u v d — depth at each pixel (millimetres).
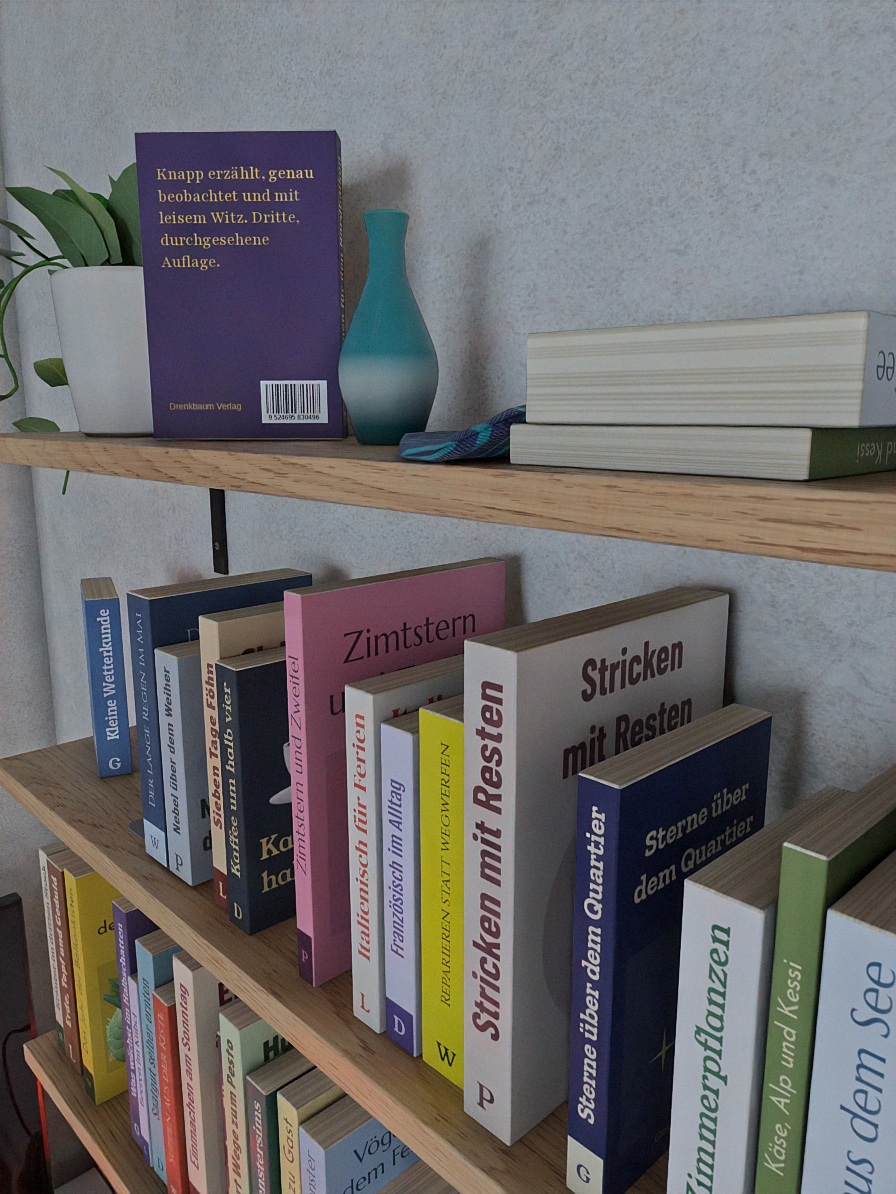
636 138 533
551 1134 445
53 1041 987
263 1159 640
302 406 634
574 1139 405
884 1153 295
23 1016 1189
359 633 541
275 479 466
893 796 349
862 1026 295
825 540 261
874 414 283
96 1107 893
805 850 307
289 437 638
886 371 286
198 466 522
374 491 408
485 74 609
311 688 522
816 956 309
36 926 1438
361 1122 612
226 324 624
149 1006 770
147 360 708
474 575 603
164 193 608
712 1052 342
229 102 832
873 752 481
